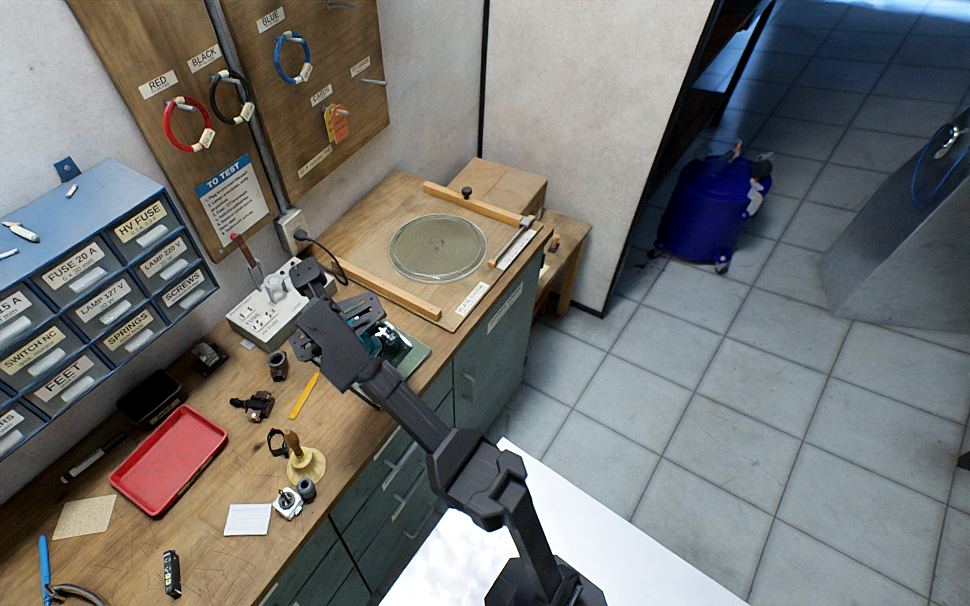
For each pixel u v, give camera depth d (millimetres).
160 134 1022
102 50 893
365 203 1627
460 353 1347
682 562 980
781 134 2978
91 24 868
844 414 1989
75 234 852
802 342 2181
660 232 2506
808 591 1674
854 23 3526
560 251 1924
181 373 1292
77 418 1184
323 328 676
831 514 1794
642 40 1538
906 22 3448
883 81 3138
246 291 1420
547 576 765
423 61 1610
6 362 841
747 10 2118
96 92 933
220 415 1204
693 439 1975
